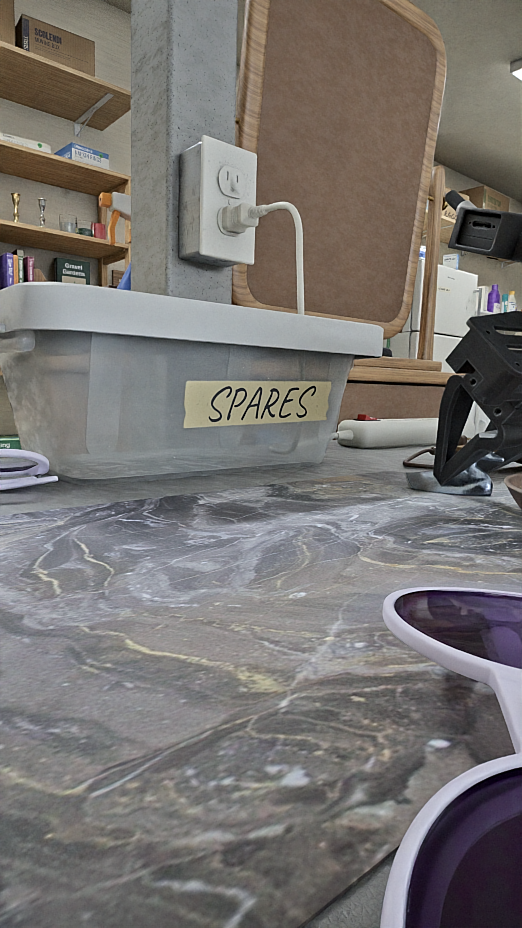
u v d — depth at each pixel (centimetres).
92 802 9.4
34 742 11.0
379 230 103.0
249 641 15.6
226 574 21.0
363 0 89.1
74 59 256.3
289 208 52.1
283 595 19.1
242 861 8.4
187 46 59.5
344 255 98.9
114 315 33.7
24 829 8.8
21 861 8.3
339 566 22.3
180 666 14.1
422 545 25.7
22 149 242.2
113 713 12.0
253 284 88.0
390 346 390.3
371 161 97.9
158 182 61.5
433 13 293.1
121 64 301.5
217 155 57.5
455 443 37.0
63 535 25.6
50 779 10.0
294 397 46.6
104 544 24.4
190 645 15.2
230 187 58.7
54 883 7.9
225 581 20.3
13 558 22.1
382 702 12.7
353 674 13.9
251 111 80.7
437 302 383.3
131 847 8.6
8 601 17.8
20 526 26.9
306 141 88.3
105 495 35.3
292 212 51.8
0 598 18.1
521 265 595.4
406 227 107.4
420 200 107.8
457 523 30.2
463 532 28.3
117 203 79.6
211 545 24.7
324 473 47.0
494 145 447.4
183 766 10.4
